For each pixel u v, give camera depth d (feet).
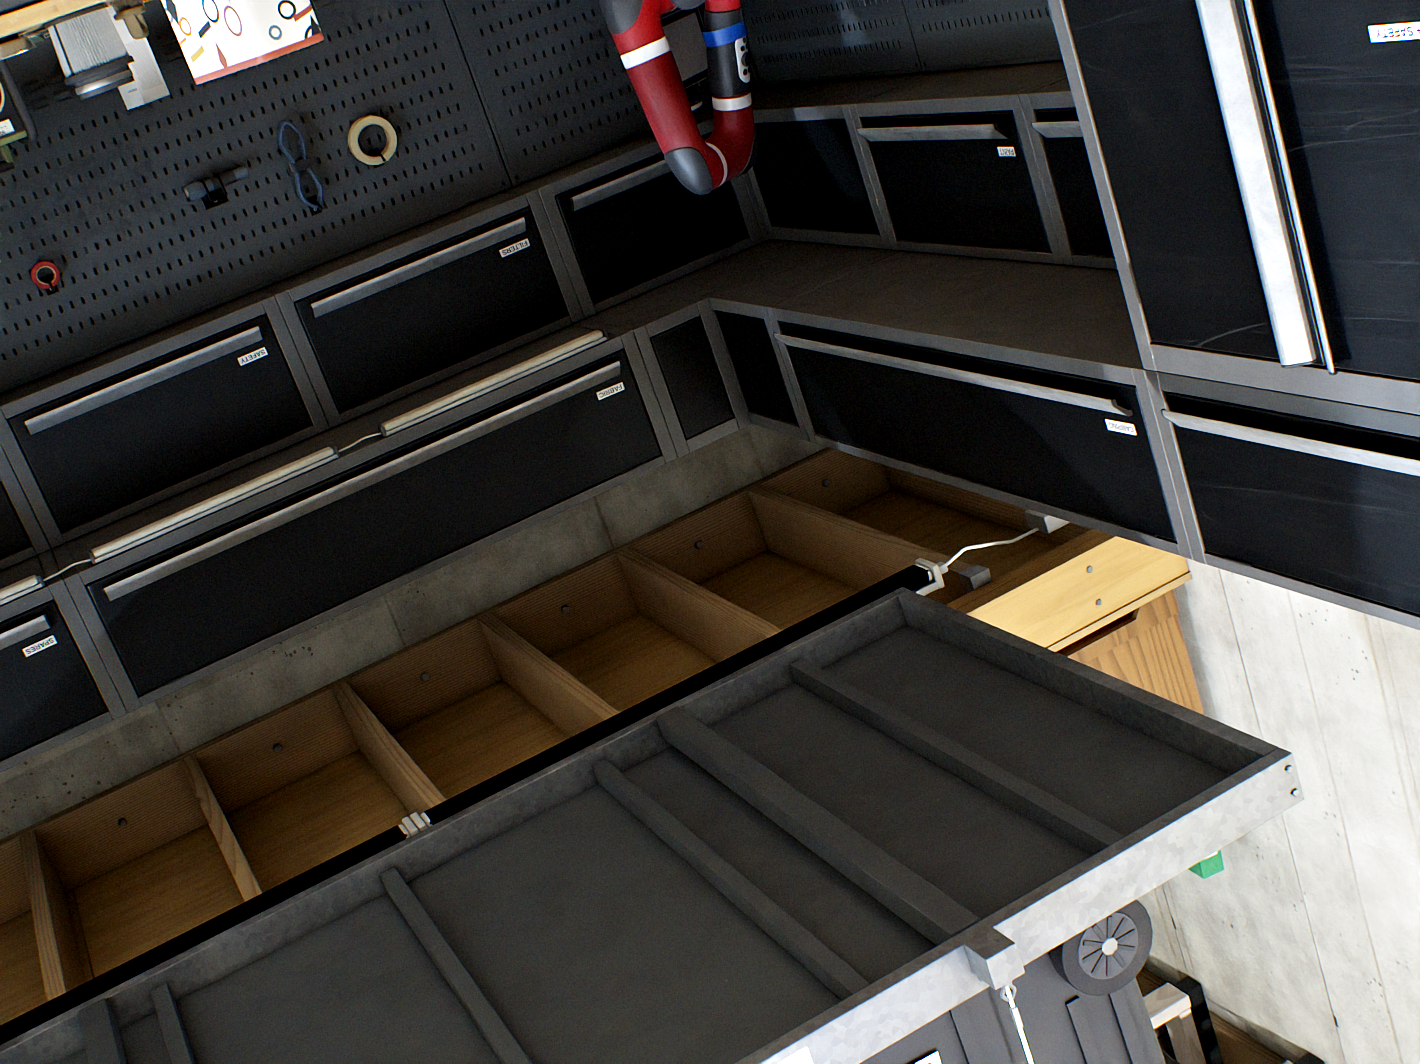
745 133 13.513
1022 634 12.840
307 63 14.122
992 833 9.457
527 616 15.806
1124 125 8.347
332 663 15.343
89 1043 10.096
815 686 11.614
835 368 12.395
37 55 13.370
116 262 14.093
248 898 12.044
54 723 12.624
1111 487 9.816
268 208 14.207
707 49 13.313
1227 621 13.151
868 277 12.817
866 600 12.759
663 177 14.746
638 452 13.946
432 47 14.470
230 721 15.096
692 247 14.953
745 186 15.032
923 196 12.570
